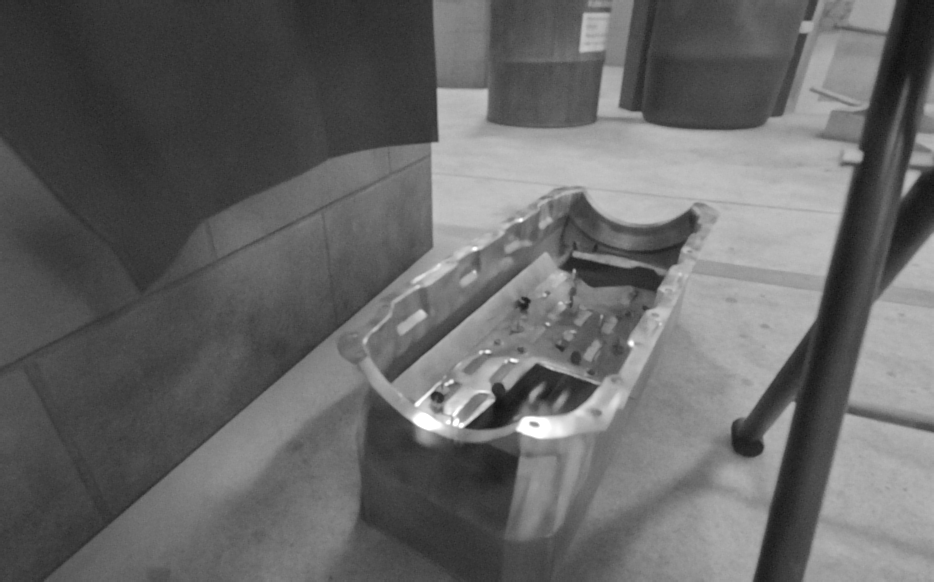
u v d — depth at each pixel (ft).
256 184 1.295
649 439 1.955
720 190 4.824
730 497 1.708
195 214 1.113
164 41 0.965
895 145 0.891
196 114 1.081
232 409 2.090
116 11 0.860
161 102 0.990
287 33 1.288
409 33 1.607
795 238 3.726
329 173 2.387
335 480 1.810
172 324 1.737
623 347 1.960
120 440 1.637
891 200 0.900
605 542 1.570
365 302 2.936
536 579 1.356
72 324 1.426
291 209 2.190
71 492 1.519
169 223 0.980
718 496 1.713
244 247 1.979
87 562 1.545
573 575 1.478
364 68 1.591
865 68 8.111
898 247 1.016
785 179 5.117
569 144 6.797
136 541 1.605
